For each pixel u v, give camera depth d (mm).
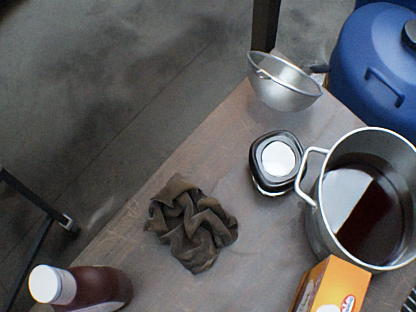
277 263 608
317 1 1677
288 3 1674
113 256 623
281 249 616
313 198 562
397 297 571
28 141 1464
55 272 384
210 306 587
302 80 721
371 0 1232
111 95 1523
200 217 605
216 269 609
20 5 1785
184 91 1513
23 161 1430
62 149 1442
